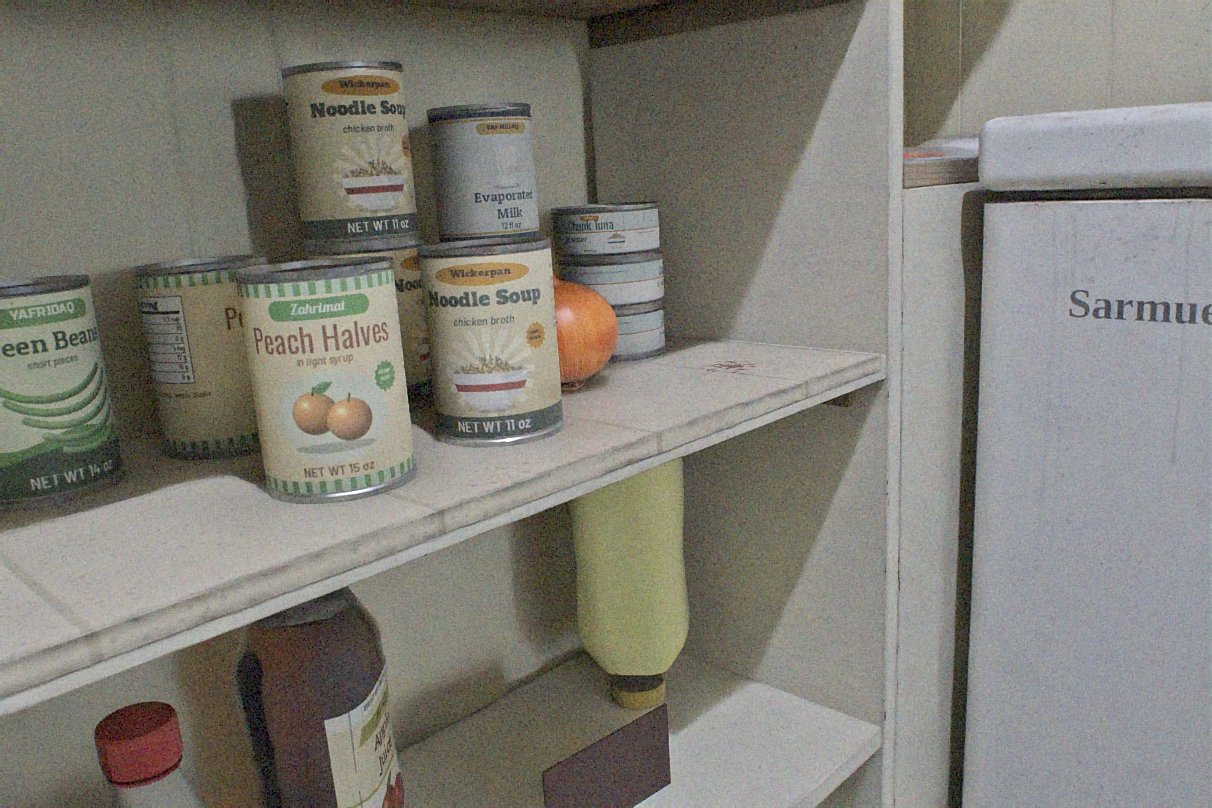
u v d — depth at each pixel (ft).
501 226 2.197
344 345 1.449
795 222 2.474
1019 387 2.475
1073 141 2.242
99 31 1.925
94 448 1.617
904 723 2.715
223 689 2.305
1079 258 2.303
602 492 2.572
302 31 2.241
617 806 2.315
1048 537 2.506
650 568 2.618
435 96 2.532
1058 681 2.570
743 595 2.878
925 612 2.719
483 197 2.175
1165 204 2.146
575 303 2.068
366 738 1.944
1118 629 2.427
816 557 2.659
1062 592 2.511
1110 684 2.471
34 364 1.523
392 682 2.670
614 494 2.567
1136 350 2.257
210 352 1.745
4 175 1.836
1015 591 2.603
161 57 2.020
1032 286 2.396
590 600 2.673
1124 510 2.355
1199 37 3.493
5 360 1.501
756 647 2.887
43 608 1.156
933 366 2.556
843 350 2.447
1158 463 2.276
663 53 2.648
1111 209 2.228
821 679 2.739
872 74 2.240
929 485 2.631
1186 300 2.158
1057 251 2.335
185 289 1.711
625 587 2.636
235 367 1.770
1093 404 2.354
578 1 2.487
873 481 2.480
